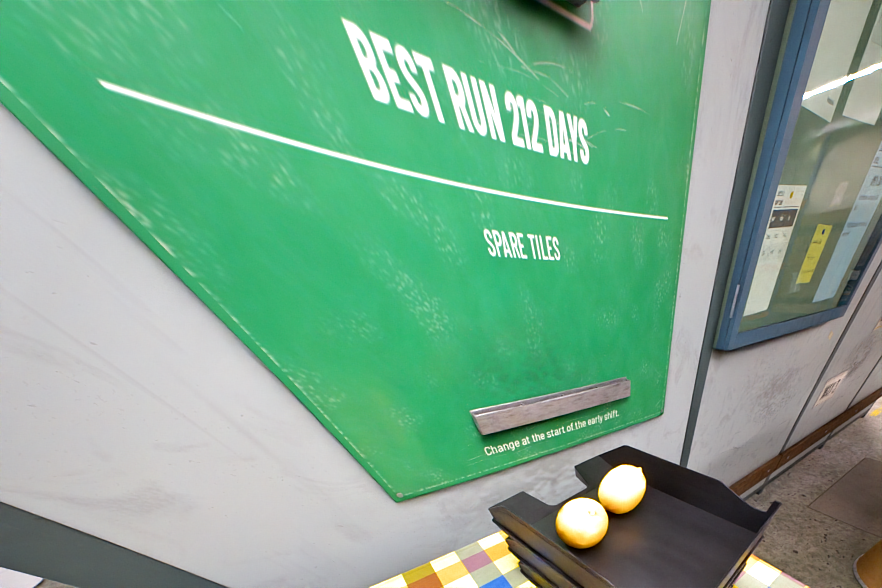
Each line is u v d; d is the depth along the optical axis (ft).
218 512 1.317
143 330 1.021
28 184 0.868
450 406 1.560
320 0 0.929
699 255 2.151
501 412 1.631
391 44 1.011
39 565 1.164
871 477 8.032
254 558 1.473
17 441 1.024
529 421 1.771
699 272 2.229
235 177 0.957
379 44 1.000
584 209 1.504
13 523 1.093
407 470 1.600
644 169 1.598
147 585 1.326
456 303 1.363
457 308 1.374
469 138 1.174
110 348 1.011
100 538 1.200
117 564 1.250
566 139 1.346
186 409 1.134
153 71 0.857
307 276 1.097
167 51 0.856
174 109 0.883
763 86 1.856
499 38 1.129
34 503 1.095
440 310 1.341
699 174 1.857
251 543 1.434
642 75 1.423
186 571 1.369
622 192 1.579
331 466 1.439
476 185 1.235
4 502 1.071
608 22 1.284
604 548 1.116
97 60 0.826
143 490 1.185
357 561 1.761
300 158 0.997
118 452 1.114
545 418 1.832
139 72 0.850
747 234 2.228
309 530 1.532
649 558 1.078
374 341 1.266
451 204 1.216
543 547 1.004
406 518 1.791
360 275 1.161
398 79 1.039
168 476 1.195
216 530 1.346
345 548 1.680
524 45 1.169
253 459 1.285
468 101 1.139
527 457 2.039
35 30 0.792
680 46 1.471
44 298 0.936
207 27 0.868
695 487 1.262
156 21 0.840
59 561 1.179
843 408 8.103
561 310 1.665
